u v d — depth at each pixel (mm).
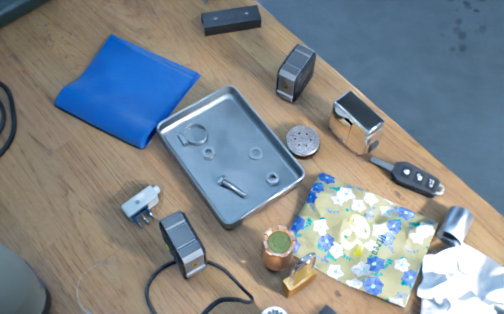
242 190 767
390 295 697
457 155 1869
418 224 747
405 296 692
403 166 789
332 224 746
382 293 701
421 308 699
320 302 707
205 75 871
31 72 862
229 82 866
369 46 2080
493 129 1923
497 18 2170
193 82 862
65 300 697
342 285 719
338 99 777
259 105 847
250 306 702
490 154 1875
